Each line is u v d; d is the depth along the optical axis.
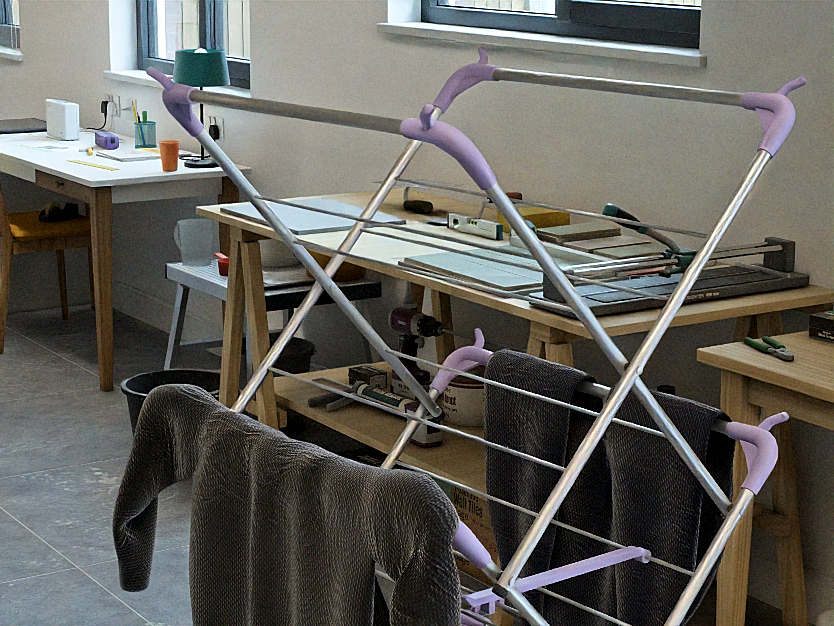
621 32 4.701
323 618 2.032
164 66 7.063
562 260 4.161
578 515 2.530
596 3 4.740
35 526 4.796
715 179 4.293
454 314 5.313
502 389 2.547
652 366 4.570
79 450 5.475
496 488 2.575
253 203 2.356
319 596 2.036
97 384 6.241
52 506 4.958
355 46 5.613
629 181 4.563
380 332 5.682
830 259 4.006
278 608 2.128
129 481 2.300
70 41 7.540
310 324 6.063
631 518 2.361
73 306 7.472
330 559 2.019
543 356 3.792
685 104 4.352
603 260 4.059
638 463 2.349
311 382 2.357
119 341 6.867
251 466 2.143
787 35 4.039
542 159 4.862
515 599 1.983
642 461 2.344
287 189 6.091
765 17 4.090
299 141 5.983
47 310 7.394
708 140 4.298
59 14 7.608
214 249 6.614
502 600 2.077
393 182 2.517
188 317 6.835
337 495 1.998
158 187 6.117
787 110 2.106
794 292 3.932
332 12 5.707
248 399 2.424
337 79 5.728
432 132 1.827
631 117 4.528
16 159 6.475
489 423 2.574
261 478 2.112
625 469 2.366
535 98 4.857
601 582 2.520
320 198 5.109
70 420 5.797
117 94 7.194
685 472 2.295
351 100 5.670
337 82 5.730
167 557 4.571
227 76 6.189
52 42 7.709
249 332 4.907
